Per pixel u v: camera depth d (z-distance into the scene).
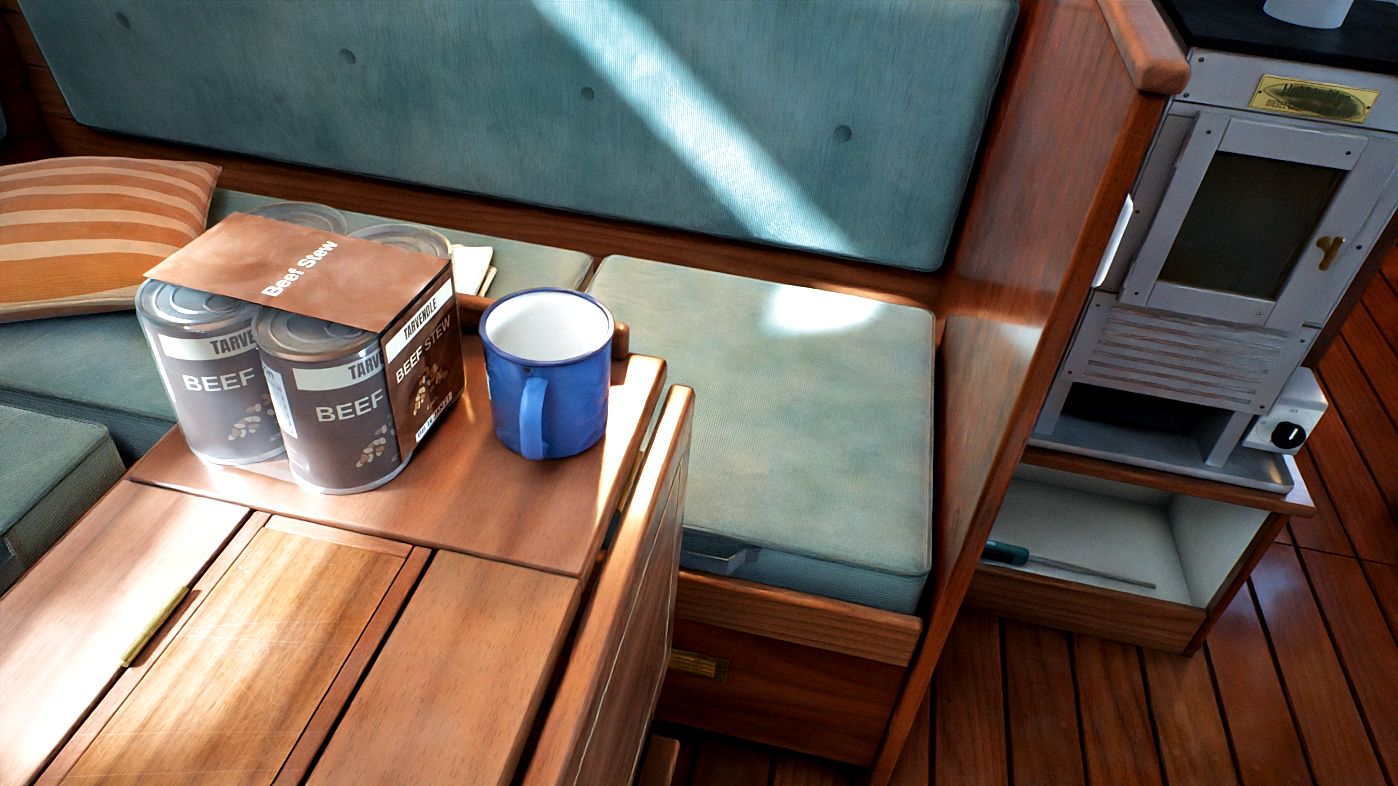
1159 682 1.415
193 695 0.481
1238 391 1.160
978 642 1.447
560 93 1.311
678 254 1.519
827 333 1.303
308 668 0.498
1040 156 0.877
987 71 1.162
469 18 1.258
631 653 0.660
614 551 0.606
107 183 1.262
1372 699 1.421
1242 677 1.434
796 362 1.247
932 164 1.267
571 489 0.615
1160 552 1.533
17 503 0.961
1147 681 1.416
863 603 1.025
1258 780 1.301
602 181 1.402
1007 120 1.109
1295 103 0.941
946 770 1.276
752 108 1.263
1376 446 1.904
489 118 1.364
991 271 1.021
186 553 0.551
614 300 1.327
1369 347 2.194
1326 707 1.403
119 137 1.607
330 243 0.614
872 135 1.257
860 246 1.387
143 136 1.548
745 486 1.058
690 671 1.144
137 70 1.442
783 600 1.006
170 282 0.566
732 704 1.178
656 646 0.818
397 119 1.401
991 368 0.917
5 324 1.177
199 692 0.482
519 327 0.651
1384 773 1.330
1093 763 1.301
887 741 1.126
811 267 1.482
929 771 1.280
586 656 0.543
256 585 0.537
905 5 1.126
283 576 0.543
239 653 0.502
